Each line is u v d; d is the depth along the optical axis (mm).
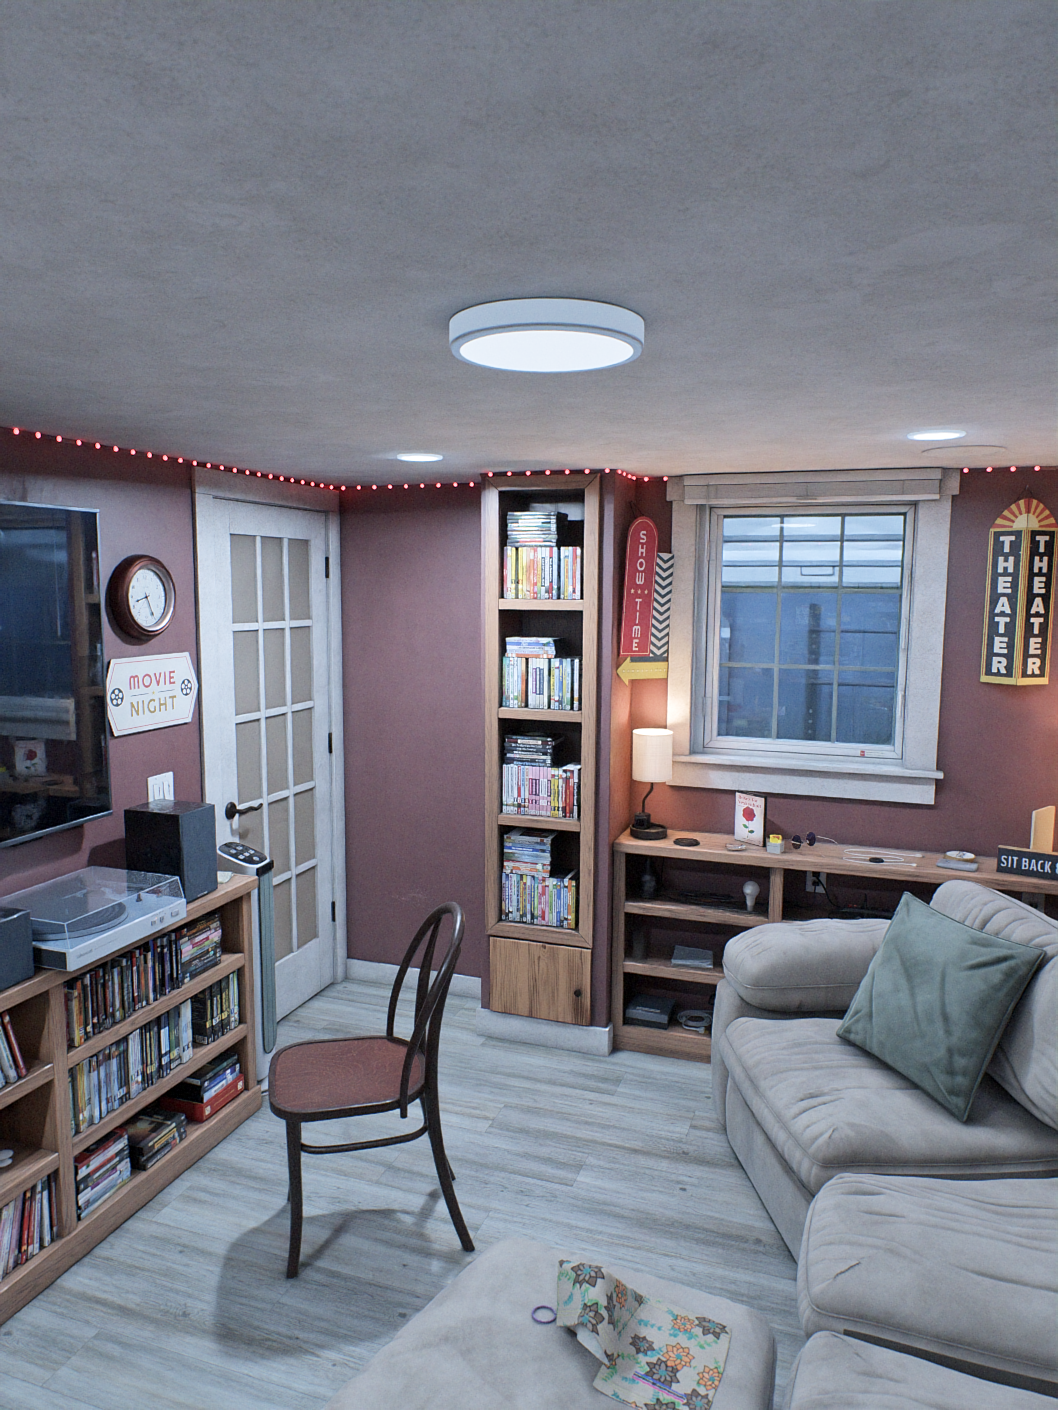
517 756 3705
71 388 2060
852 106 826
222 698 3509
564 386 2011
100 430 2633
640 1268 2544
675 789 3818
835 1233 1984
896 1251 1901
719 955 3776
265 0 680
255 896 3328
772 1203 2660
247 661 3664
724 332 1571
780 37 722
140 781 3131
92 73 779
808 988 2994
